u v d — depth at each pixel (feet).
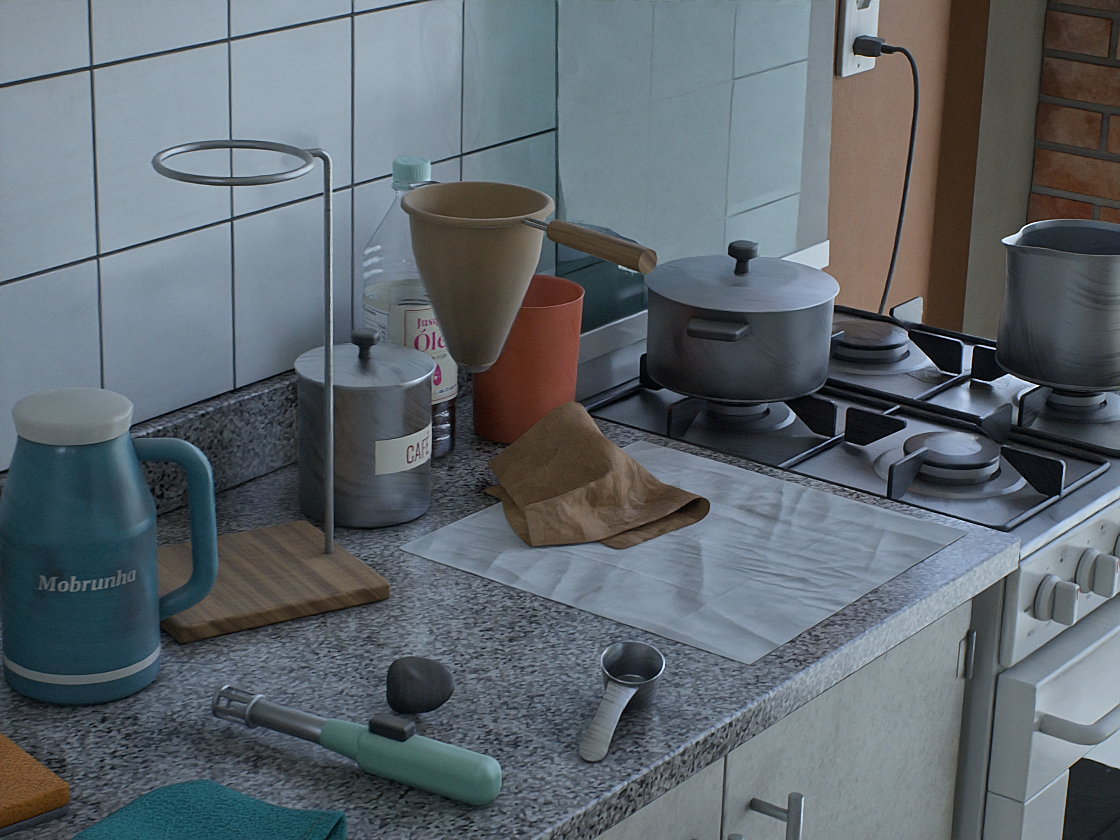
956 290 10.858
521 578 6.756
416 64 7.612
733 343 7.896
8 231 6.473
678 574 6.806
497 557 6.883
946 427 8.210
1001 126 10.848
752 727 6.123
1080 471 7.868
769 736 6.462
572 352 7.669
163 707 5.990
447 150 7.823
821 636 6.470
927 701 7.168
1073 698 7.574
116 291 6.827
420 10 7.570
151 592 6.013
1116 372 8.165
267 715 5.810
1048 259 8.131
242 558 6.700
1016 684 7.366
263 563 6.673
